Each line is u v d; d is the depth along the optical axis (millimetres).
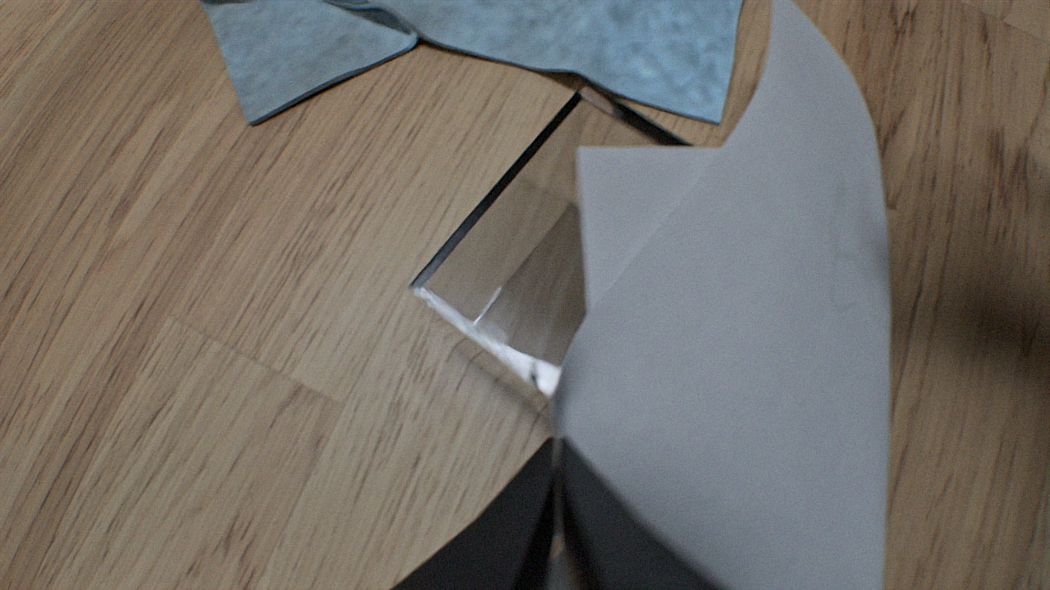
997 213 223
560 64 236
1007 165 229
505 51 247
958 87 242
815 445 139
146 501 201
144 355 217
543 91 245
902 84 242
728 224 129
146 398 212
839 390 145
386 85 249
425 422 207
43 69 264
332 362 214
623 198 126
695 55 239
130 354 218
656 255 125
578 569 90
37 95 259
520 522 85
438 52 253
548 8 244
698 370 128
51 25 273
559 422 126
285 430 207
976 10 255
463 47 247
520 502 92
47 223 237
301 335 218
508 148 238
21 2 280
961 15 254
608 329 125
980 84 242
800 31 181
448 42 247
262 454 205
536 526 87
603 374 126
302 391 211
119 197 239
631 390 126
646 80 239
